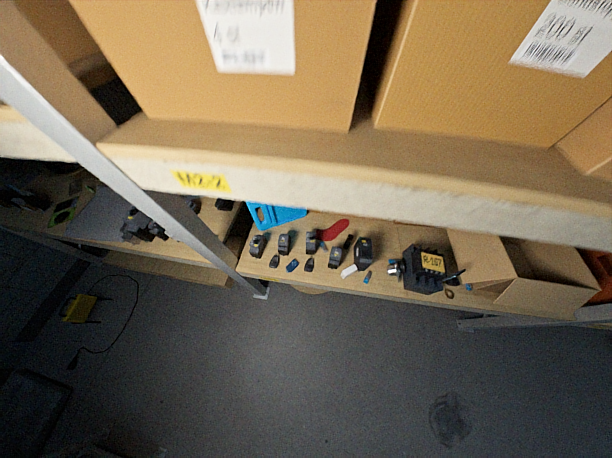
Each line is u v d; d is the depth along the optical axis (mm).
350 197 262
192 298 1383
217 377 1114
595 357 1148
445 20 162
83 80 264
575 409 996
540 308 632
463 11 154
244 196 301
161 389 1069
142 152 244
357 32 166
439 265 664
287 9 159
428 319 1316
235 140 245
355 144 242
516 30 157
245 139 246
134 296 1380
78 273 1440
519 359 1163
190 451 921
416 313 1339
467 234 775
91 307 1251
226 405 1039
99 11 170
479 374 1124
